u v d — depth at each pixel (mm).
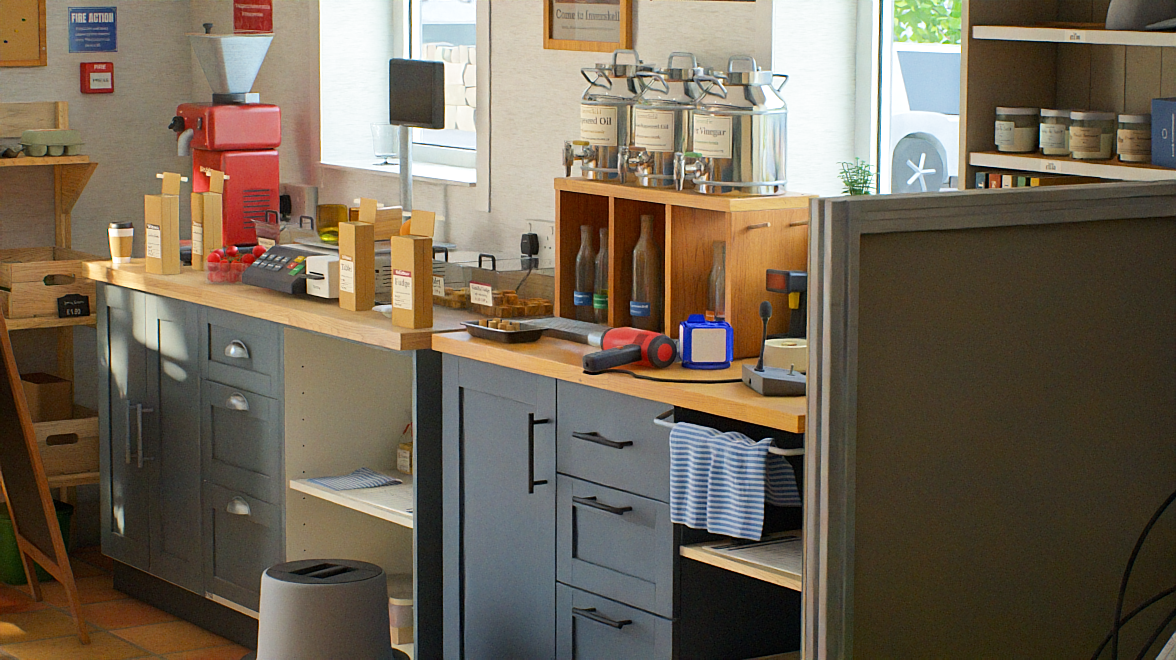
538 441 6005
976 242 3372
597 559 5865
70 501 8310
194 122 7653
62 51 8194
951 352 3372
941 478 3386
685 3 6355
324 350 6915
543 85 6857
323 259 6816
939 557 3398
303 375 6890
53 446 7863
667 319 6093
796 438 5763
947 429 3382
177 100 8411
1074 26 5200
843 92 6215
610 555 5824
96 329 8349
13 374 7056
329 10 7753
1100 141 5045
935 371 3363
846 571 3279
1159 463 3562
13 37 8093
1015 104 5314
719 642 5712
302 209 7826
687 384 5577
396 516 6482
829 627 3276
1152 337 3532
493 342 6160
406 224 6974
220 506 7199
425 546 6402
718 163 5937
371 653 6158
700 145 5968
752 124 5914
